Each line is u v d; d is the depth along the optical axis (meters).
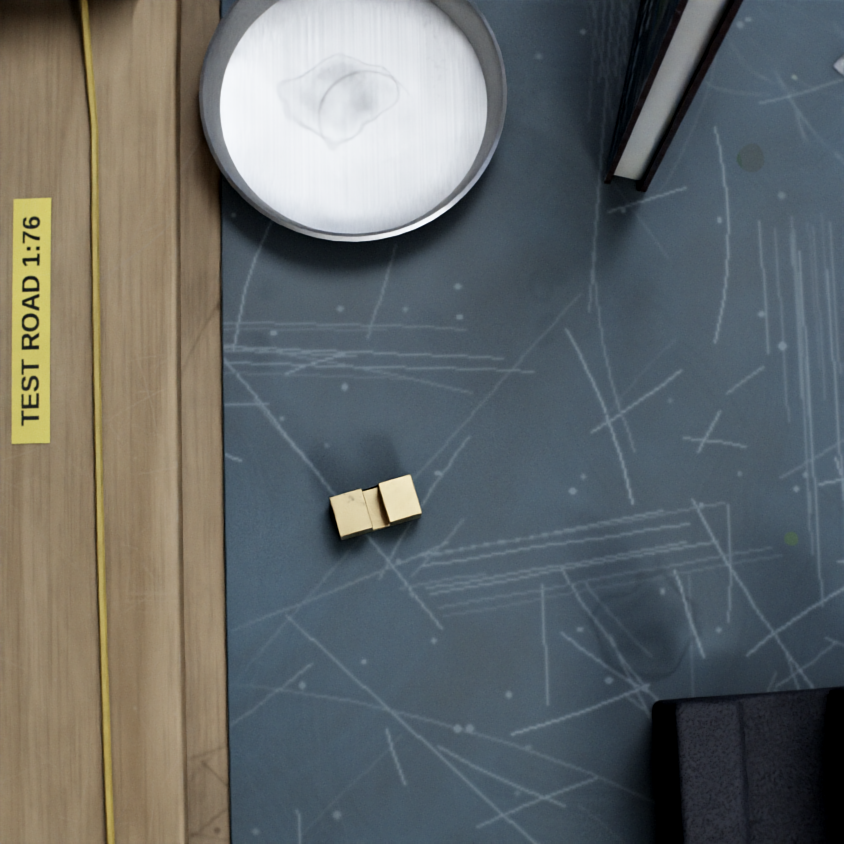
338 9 0.747
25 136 0.727
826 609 0.723
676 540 0.725
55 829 0.694
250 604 0.721
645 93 0.627
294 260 0.737
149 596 0.705
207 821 0.713
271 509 0.725
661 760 0.696
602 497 0.727
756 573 0.724
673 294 0.737
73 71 0.730
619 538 0.725
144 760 0.698
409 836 0.710
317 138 0.740
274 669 0.718
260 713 0.716
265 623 0.720
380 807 0.712
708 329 0.736
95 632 0.704
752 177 0.744
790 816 0.697
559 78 0.748
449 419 0.730
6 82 0.730
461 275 0.737
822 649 0.721
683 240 0.740
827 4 0.753
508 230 0.740
